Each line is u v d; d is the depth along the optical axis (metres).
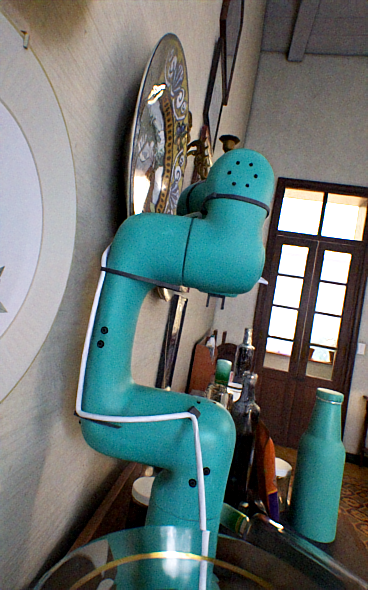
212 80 1.157
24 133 0.272
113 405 0.399
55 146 0.303
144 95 0.456
